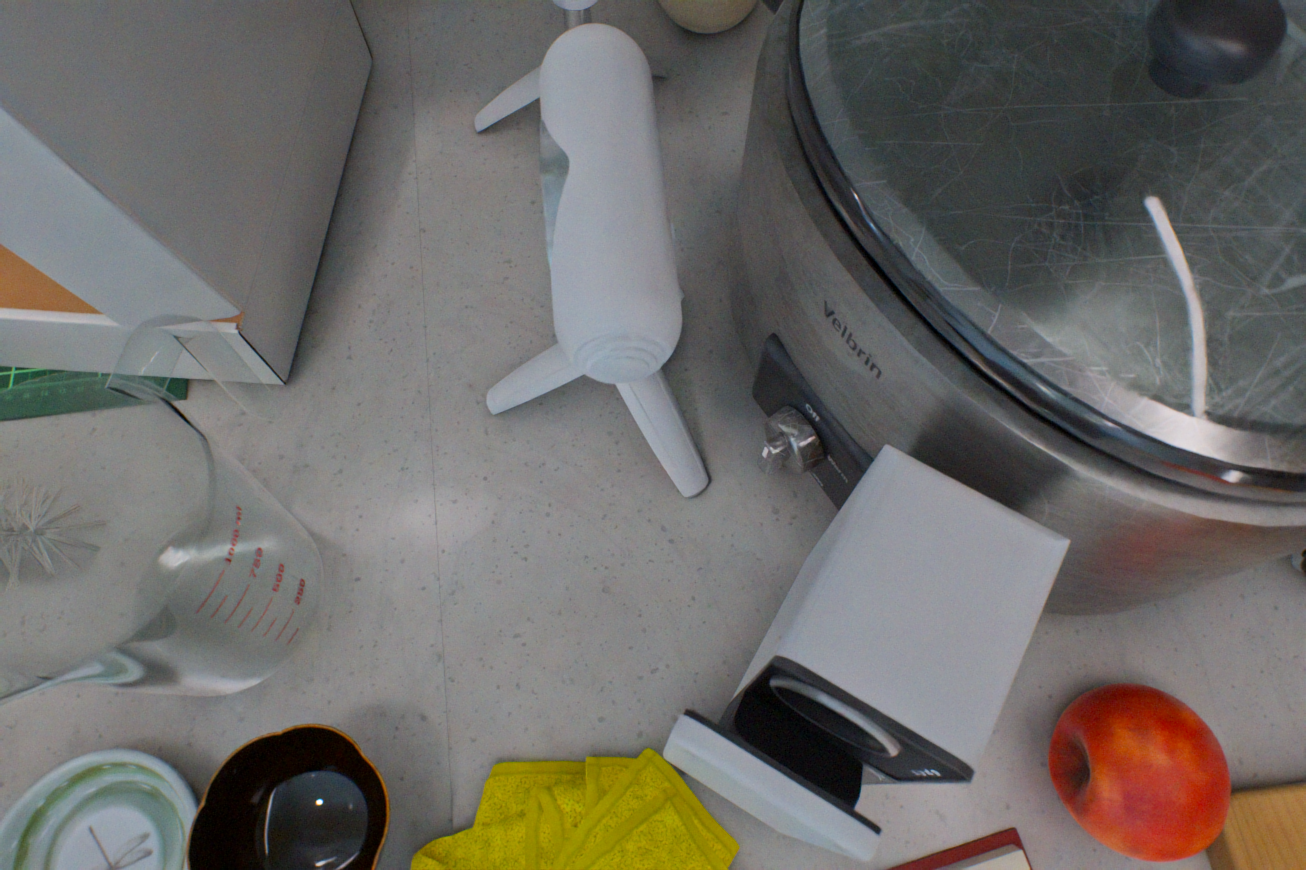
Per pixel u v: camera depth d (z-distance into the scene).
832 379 0.374
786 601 0.403
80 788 0.397
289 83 0.475
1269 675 0.435
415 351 0.504
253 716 0.422
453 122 0.572
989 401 0.302
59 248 0.365
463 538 0.459
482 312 0.514
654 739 0.420
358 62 0.563
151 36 0.376
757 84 0.368
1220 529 0.289
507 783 0.404
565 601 0.446
